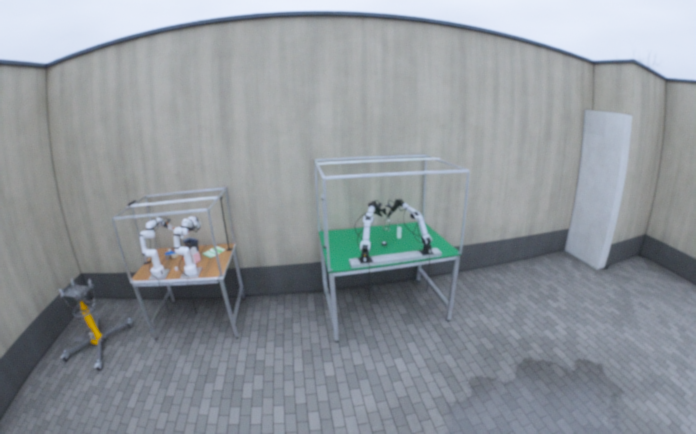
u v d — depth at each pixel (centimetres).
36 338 191.6
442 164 386.5
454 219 415.8
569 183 449.7
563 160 432.1
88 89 252.2
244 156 330.1
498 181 413.8
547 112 398.7
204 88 295.3
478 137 386.1
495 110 379.5
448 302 330.8
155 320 285.5
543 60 371.4
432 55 339.6
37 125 222.3
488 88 367.7
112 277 329.3
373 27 315.2
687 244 334.9
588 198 431.0
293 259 381.8
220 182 332.2
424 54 337.4
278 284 388.0
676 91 323.4
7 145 171.0
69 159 268.8
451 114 368.3
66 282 275.7
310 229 374.6
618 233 403.5
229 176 332.7
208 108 303.5
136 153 295.4
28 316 187.4
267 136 329.4
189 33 270.0
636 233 422.9
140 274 265.6
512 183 420.6
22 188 201.8
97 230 306.2
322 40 308.7
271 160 338.7
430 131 369.4
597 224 413.5
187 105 296.1
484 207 421.4
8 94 159.7
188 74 285.3
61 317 249.9
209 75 292.1
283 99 320.6
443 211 407.9
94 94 257.0
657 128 363.2
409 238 347.9
